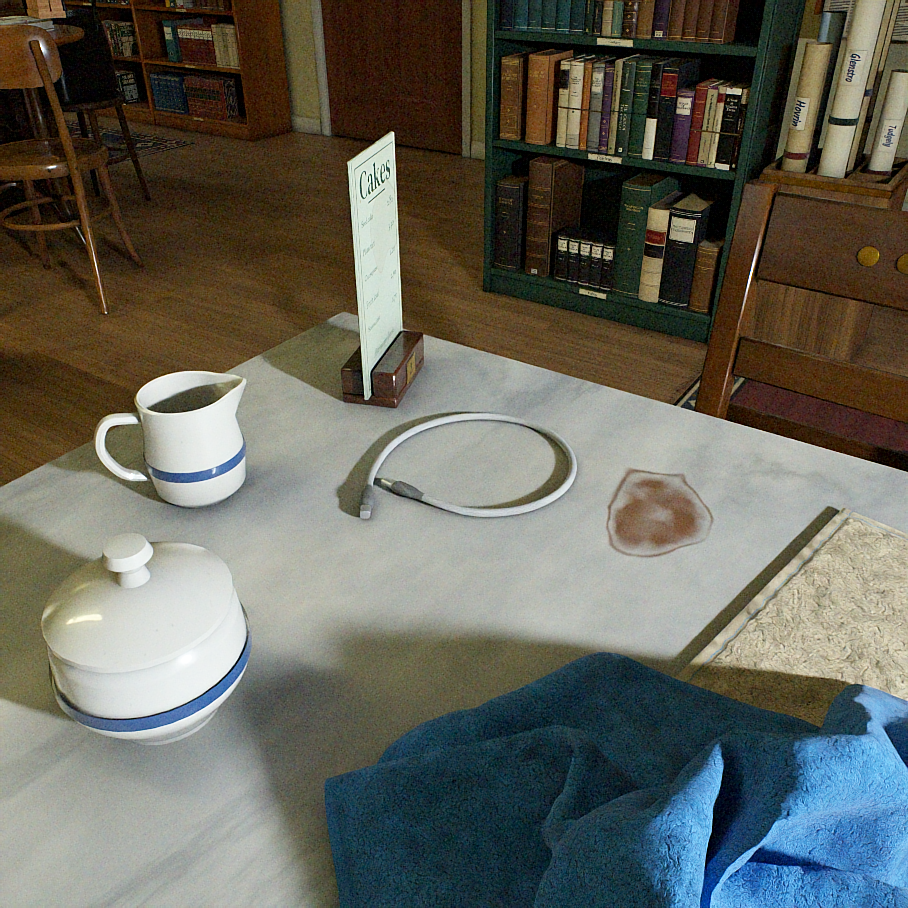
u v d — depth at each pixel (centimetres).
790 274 96.2
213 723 44.9
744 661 47.6
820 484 62.9
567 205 269.8
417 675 47.6
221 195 388.3
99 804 40.9
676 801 31.1
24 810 40.6
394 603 52.5
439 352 82.6
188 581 41.7
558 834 35.1
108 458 58.5
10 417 217.3
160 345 252.8
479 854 37.1
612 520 59.5
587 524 59.1
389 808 38.2
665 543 57.1
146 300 282.7
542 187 257.4
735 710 44.2
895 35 296.0
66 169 257.7
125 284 295.3
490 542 57.5
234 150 462.8
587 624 50.8
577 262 262.5
